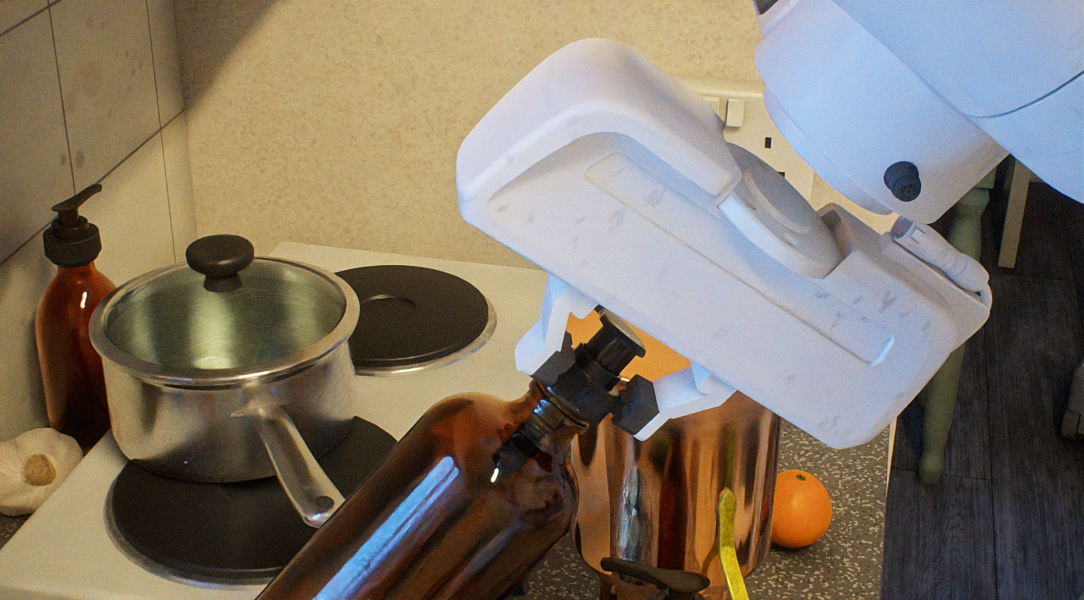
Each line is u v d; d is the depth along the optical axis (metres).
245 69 1.344
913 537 2.610
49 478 1.065
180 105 1.363
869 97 0.516
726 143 0.590
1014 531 2.627
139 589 0.892
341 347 0.981
